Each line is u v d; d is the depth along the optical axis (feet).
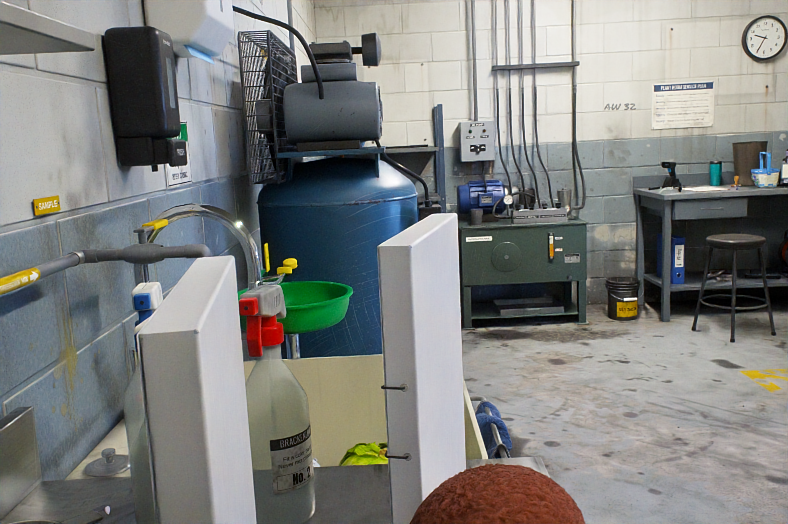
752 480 8.992
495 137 17.573
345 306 5.582
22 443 2.958
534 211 16.223
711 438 10.226
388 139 17.572
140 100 4.214
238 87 7.947
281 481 2.563
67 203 3.647
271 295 2.534
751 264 18.107
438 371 2.419
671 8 17.100
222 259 1.951
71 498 2.936
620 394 12.053
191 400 1.229
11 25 1.460
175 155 4.331
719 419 10.865
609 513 8.367
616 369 13.303
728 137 17.592
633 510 8.410
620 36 17.198
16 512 2.847
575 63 17.095
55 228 3.501
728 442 10.077
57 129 3.580
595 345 14.830
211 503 1.262
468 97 17.414
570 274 16.295
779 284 16.348
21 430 2.955
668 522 8.127
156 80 4.203
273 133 7.557
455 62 17.278
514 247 16.162
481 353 14.654
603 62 17.294
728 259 18.084
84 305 3.786
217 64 7.012
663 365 13.405
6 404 3.005
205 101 6.482
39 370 3.287
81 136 3.851
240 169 7.832
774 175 15.993
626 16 17.124
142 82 4.197
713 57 17.285
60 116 3.620
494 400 12.046
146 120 4.233
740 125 17.547
